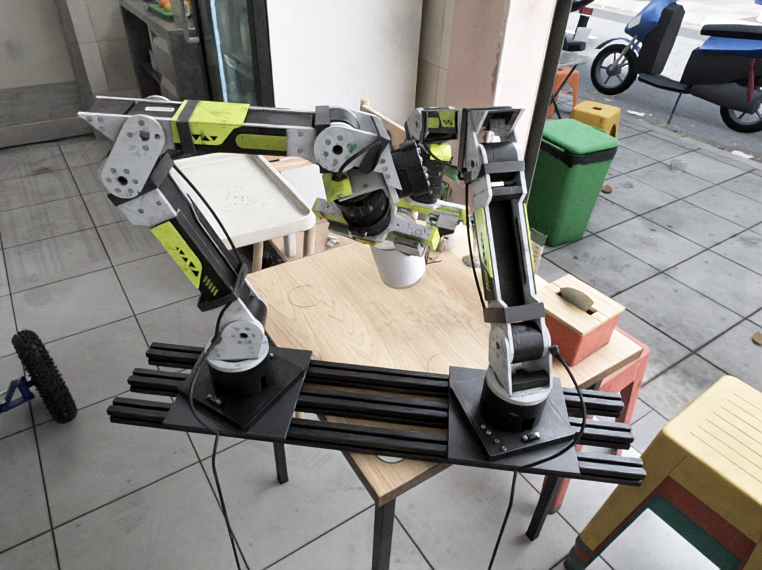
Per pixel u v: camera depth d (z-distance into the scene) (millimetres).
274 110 625
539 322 746
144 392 875
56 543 1389
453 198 2083
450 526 1468
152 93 3495
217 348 762
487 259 751
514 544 1434
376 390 902
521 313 734
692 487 1024
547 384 759
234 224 1242
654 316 2251
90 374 1866
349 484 1560
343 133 586
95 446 1631
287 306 1077
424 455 789
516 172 754
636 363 1385
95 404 1761
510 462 757
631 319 2229
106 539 1403
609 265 2554
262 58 1625
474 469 1617
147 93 3479
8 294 2205
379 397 853
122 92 3461
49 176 3082
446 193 1874
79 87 3410
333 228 784
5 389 1797
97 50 3264
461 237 1320
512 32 1639
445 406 843
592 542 1270
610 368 974
